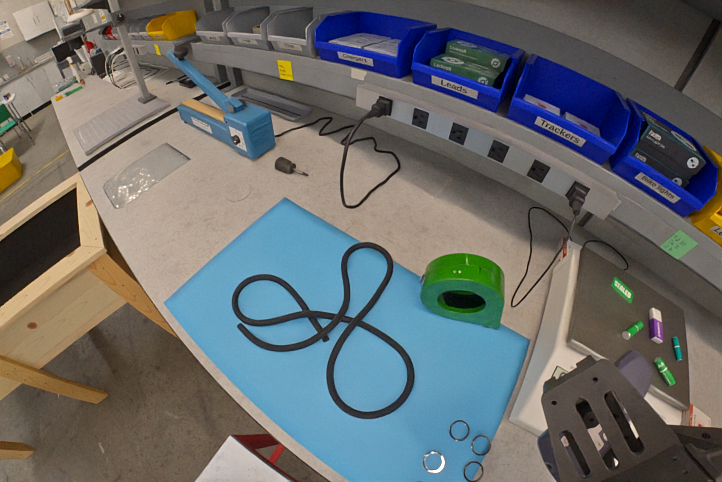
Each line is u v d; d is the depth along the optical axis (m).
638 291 0.359
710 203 0.260
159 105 0.921
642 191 0.333
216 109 0.750
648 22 0.268
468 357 0.402
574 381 0.106
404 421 0.340
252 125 0.622
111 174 0.664
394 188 0.647
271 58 0.615
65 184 0.869
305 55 0.589
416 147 0.765
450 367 0.392
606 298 0.352
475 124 0.432
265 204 0.598
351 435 0.326
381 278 0.492
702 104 0.273
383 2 0.539
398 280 0.490
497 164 0.663
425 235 0.561
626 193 0.337
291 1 0.660
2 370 0.486
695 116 0.291
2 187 1.906
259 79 0.981
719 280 0.271
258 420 0.330
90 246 0.677
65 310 0.663
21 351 0.551
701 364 0.344
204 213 0.574
